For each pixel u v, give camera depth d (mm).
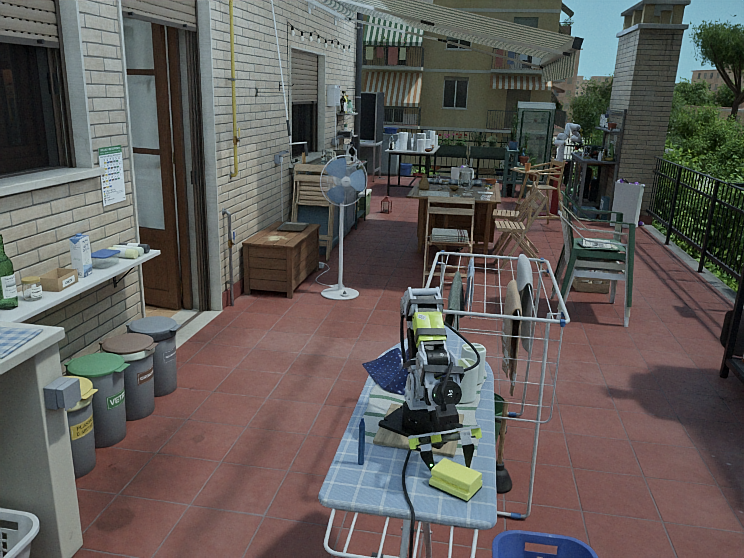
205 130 4529
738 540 2549
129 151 3470
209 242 4777
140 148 4627
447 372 1313
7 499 2243
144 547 2398
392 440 1528
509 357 2531
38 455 2159
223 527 2522
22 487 2214
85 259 2933
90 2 3036
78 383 2160
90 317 3250
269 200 5881
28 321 2795
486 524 1266
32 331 2065
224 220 4869
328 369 3972
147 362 3259
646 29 8226
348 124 9009
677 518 2670
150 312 4853
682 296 5700
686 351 4453
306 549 2417
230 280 4978
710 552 2476
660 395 3776
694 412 3584
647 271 6489
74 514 2326
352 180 5092
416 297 1520
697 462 3089
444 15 5500
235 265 5176
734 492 2862
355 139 9347
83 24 2997
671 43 8222
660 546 2499
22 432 2142
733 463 3091
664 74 8340
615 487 2868
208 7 4276
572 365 4156
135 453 3003
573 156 9953
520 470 2973
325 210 6537
